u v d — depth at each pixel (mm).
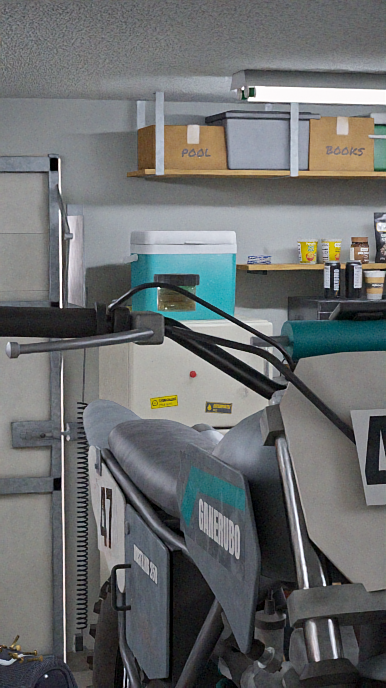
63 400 5329
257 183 5470
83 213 5284
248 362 4877
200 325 4817
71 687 4578
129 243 5346
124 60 4034
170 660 2074
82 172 5269
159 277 1386
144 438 2223
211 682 1934
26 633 5356
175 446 2144
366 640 1389
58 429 5281
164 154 5024
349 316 1404
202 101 5344
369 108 5575
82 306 4988
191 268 4933
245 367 1387
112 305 1372
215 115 5171
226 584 1431
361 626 1401
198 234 4930
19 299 5229
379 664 1270
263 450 1453
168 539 1937
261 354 1334
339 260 5598
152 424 2331
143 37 3547
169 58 3989
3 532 5294
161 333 1377
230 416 4877
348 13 3154
